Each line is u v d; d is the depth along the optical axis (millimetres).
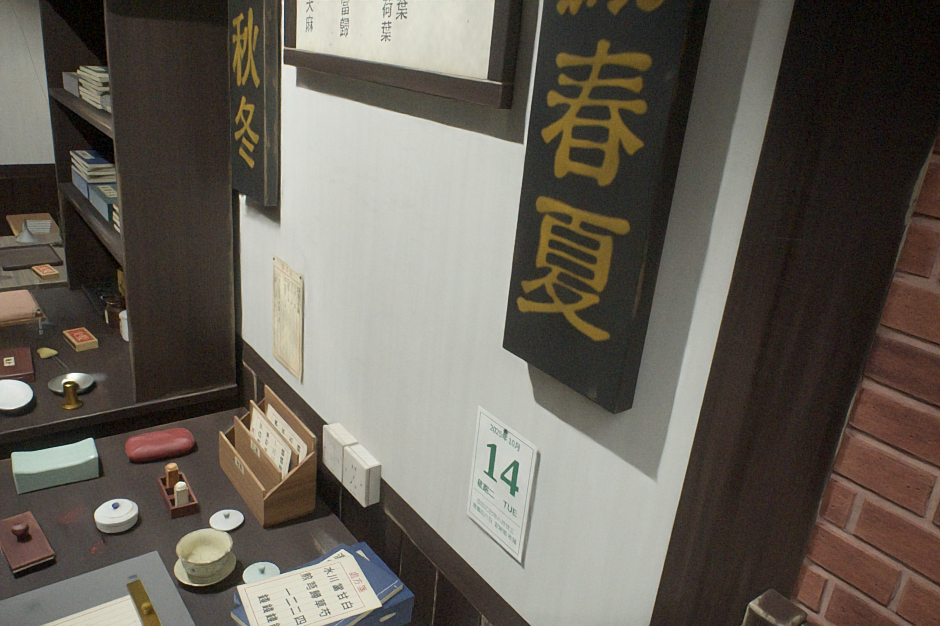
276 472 1413
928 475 573
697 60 675
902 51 541
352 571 1232
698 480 753
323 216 1382
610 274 767
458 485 1133
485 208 980
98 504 1439
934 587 582
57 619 1157
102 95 1820
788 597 686
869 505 614
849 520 633
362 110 1207
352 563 1250
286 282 1563
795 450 659
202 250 1717
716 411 723
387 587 1205
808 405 643
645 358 791
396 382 1245
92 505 1435
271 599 1153
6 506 1405
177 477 1490
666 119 682
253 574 1282
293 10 1319
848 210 591
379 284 1244
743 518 715
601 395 803
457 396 1099
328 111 1305
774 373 666
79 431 1685
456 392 1100
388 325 1239
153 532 1379
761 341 672
